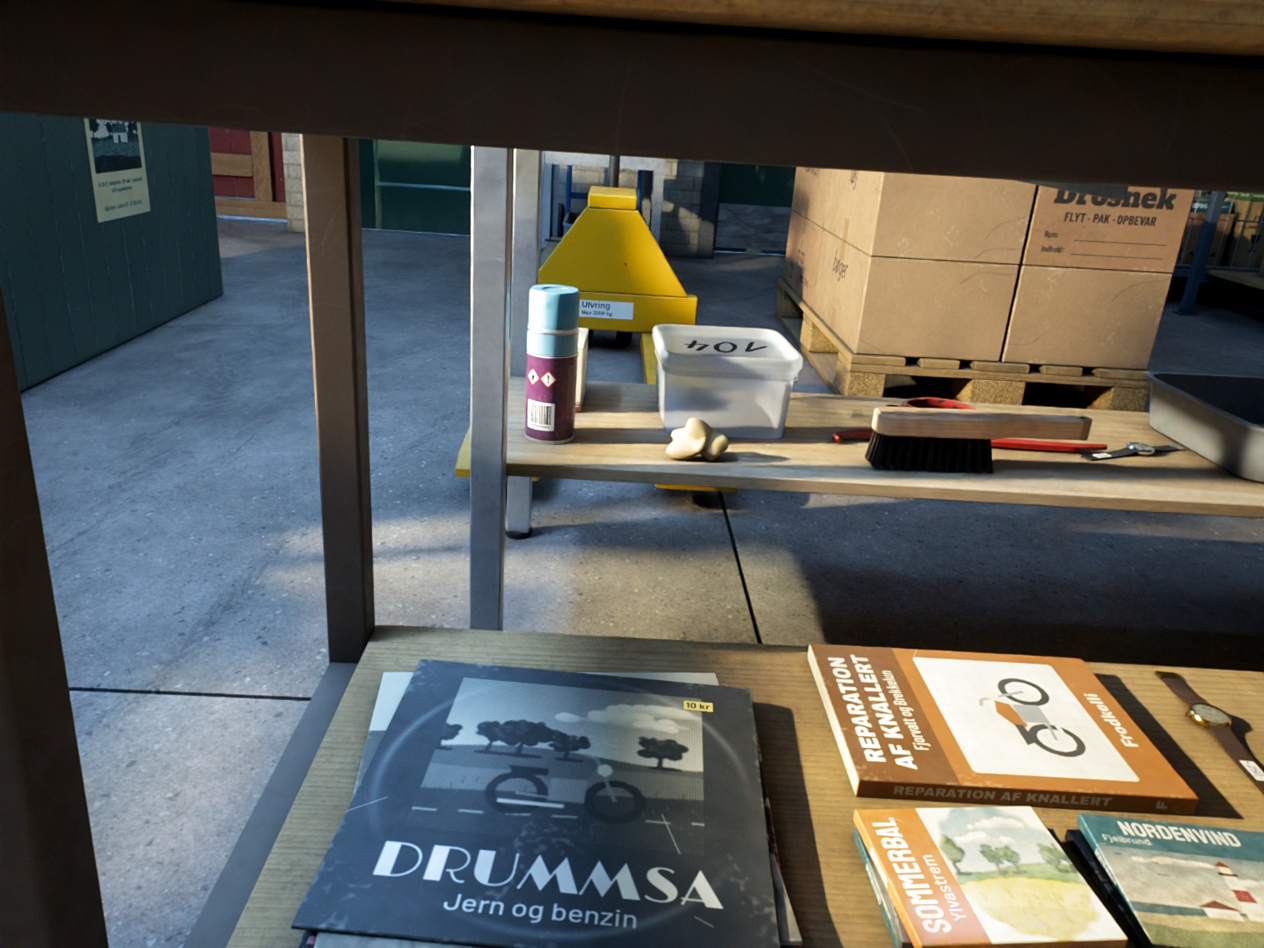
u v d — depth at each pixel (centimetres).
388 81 29.9
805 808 77.4
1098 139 30.6
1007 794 79.0
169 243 295.1
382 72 29.8
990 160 30.8
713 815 73.0
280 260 412.5
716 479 119.6
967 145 30.6
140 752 109.1
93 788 103.3
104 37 29.4
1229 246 446.0
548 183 481.9
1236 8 26.1
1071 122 30.4
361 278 86.1
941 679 93.3
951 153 30.7
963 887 66.5
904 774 79.4
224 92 30.0
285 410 225.0
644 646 98.9
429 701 84.4
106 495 174.0
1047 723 87.5
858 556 169.2
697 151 30.6
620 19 29.8
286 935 63.0
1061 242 242.2
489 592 119.7
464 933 61.5
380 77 29.8
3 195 214.4
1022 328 249.9
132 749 109.5
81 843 43.2
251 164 510.3
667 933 62.4
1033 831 72.3
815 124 30.3
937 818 72.9
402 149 502.5
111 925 87.1
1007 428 124.6
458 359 278.0
